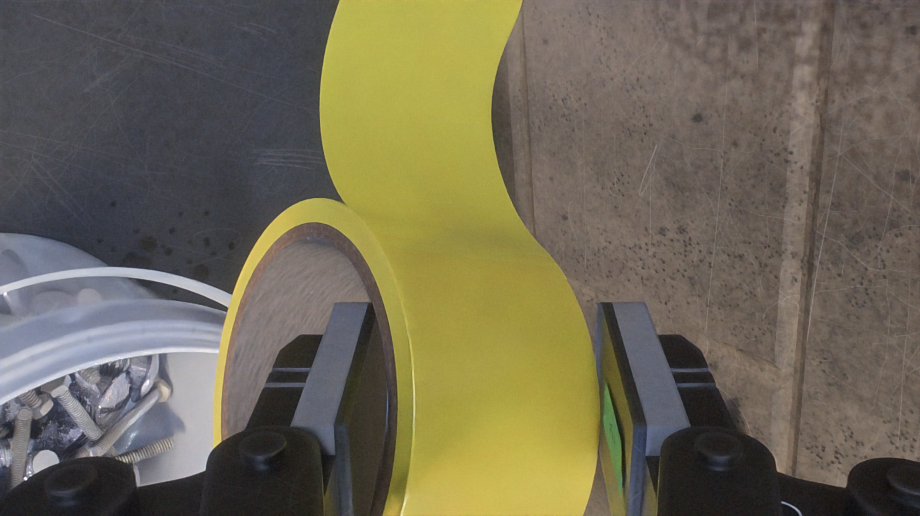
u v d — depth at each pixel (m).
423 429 0.120
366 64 0.152
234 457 0.100
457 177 0.158
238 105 0.477
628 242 0.542
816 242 0.440
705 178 0.481
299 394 0.122
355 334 0.129
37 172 0.425
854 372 0.447
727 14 0.438
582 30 0.516
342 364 0.121
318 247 0.155
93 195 0.443
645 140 0.505
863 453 0.458
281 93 0.490
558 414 0.134
